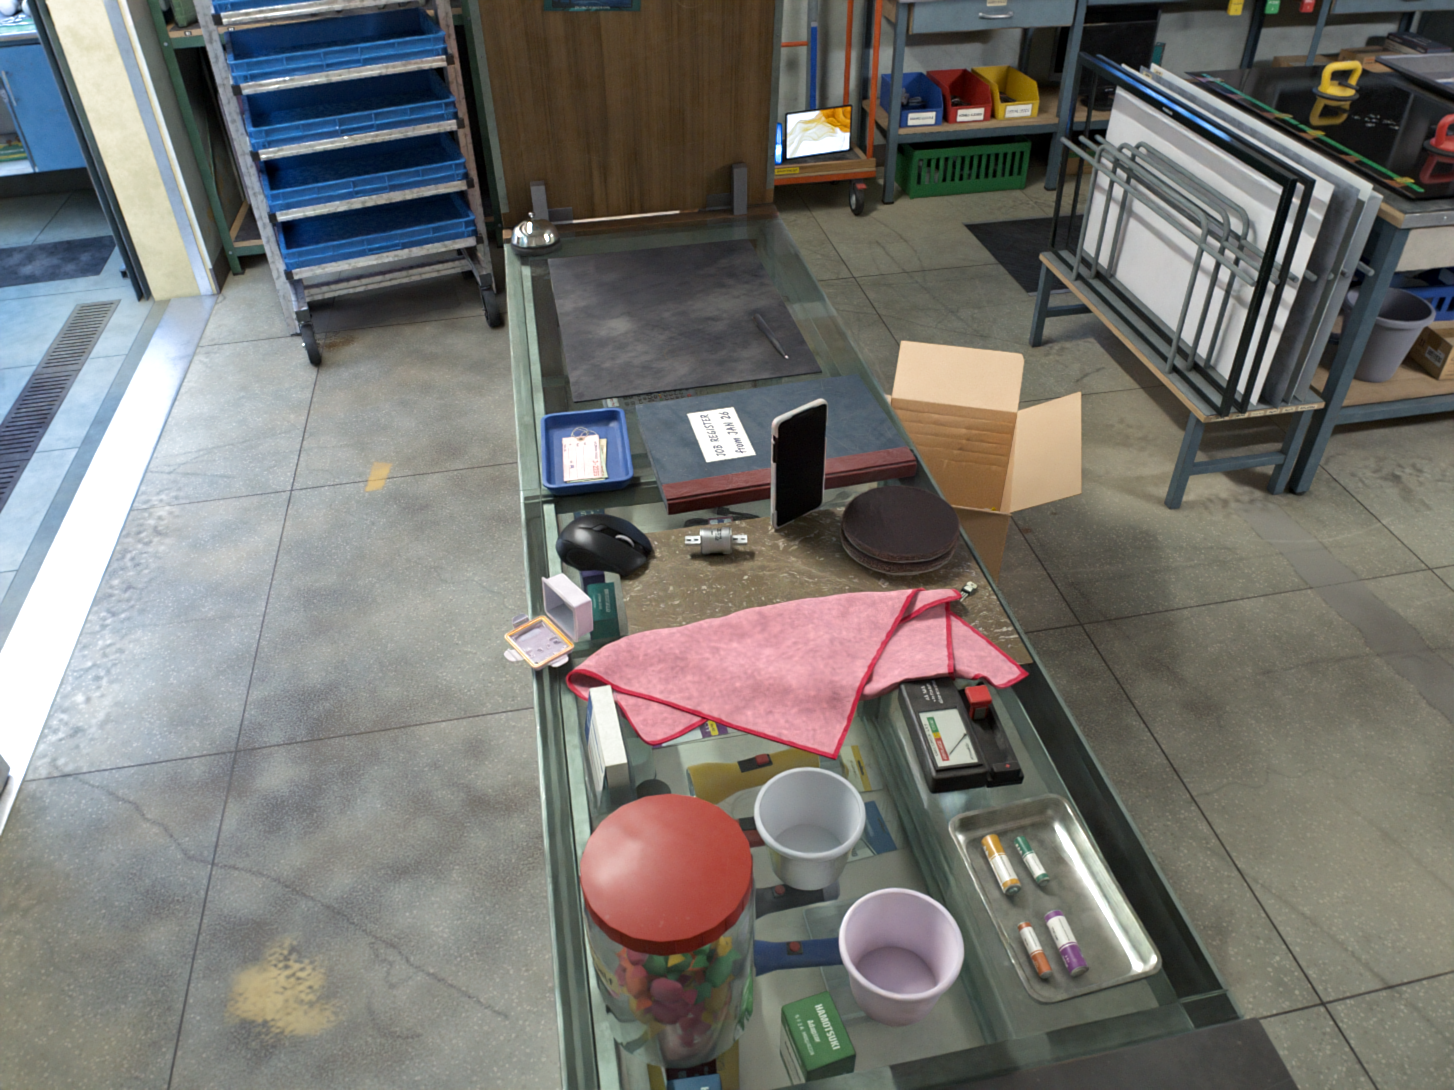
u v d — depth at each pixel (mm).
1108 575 2504
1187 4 4431
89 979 1747
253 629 2412
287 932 1815
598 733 889
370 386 3248
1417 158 2395
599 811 1498
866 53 4311
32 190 4615
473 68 3614
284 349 3445
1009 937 793
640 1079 1205
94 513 2764
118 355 3446
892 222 4155
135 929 1821
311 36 3203
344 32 3233
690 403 1354
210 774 2087
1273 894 1836
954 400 2499
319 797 2040
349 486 2840
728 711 971
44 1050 1651
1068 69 4080
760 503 2052
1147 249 2892
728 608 1083
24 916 1840
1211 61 4609
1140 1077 711
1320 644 2311
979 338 3412
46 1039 1666
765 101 1773
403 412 3126
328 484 2850
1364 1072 1589
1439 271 3001
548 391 2072
